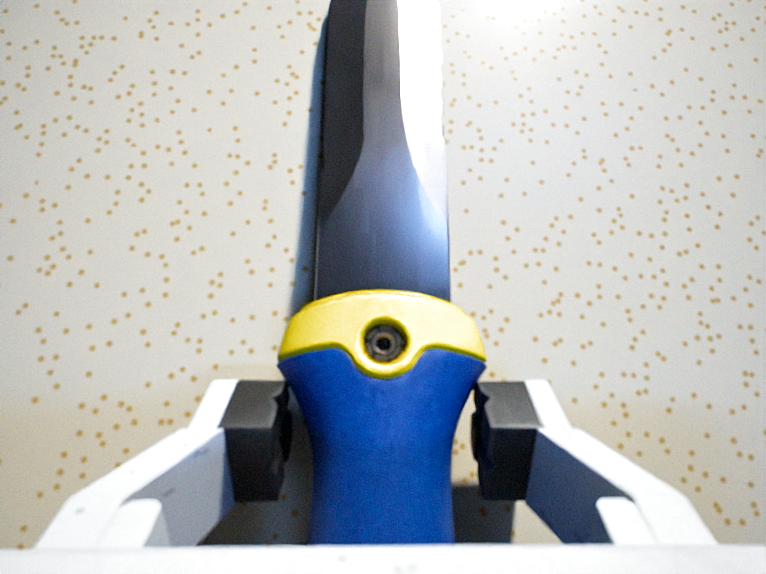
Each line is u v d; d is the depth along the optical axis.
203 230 0.129
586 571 0.057
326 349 0.101
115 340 0.121
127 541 0.068
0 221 0.127
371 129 0.126
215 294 0.125
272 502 0.114
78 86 0.137
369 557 0.059
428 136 0.127
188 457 0.084
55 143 0.133
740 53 0.148
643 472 0.081
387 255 0.116
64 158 0.132
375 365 0.098
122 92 0.137
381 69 0.132
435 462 0.096
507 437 0.093
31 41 0.139
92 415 0.117
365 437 0.094
